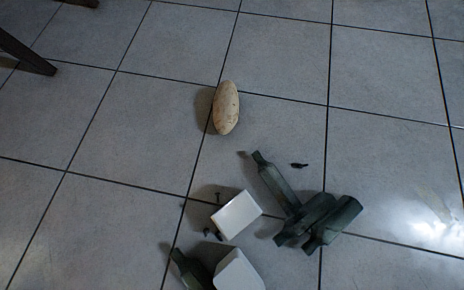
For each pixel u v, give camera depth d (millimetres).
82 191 361
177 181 365
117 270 317
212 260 320
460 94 420
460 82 430
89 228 339
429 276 308
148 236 333
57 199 357
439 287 302
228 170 370
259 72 448
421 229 331
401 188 354
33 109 423
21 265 321
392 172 365
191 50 473
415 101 416
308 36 483
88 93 435
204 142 391
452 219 334
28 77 453
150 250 326
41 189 363
